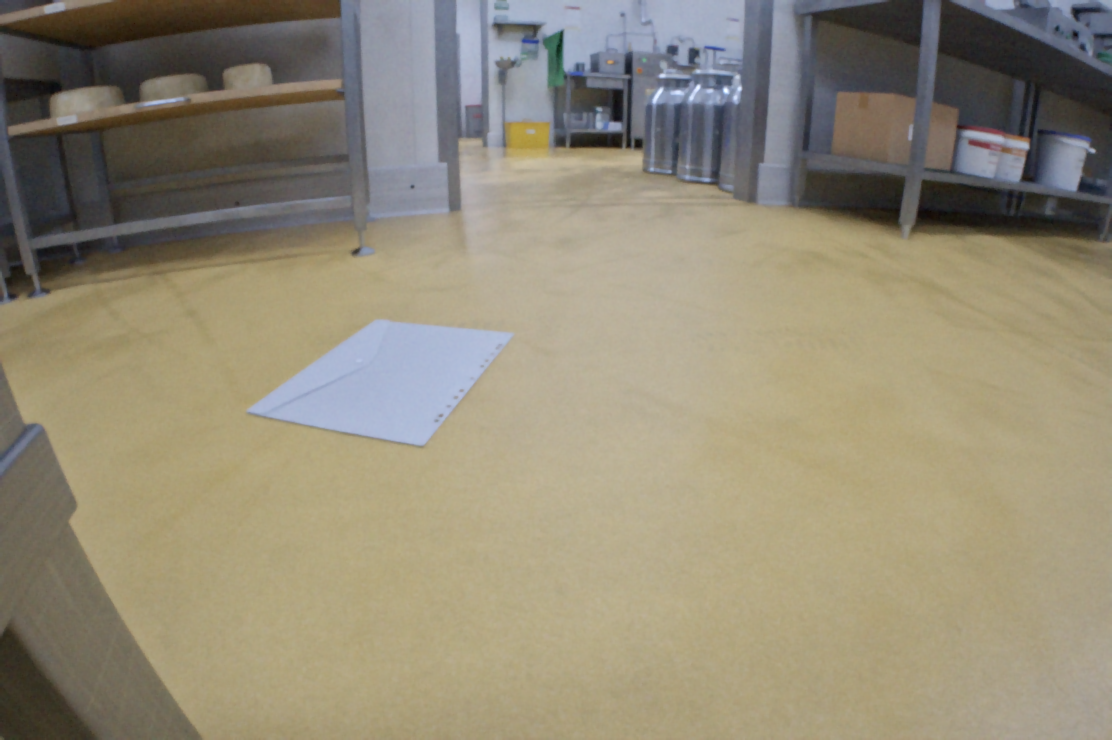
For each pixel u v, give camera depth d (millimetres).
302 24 1511
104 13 964
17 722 103
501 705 288
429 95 1719
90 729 111
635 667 312
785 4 1902
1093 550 353
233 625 326
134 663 141
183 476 477
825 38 2004
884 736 249
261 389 650
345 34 1084
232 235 1631
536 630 340
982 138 1713
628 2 6210
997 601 325
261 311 926
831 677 291
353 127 1173
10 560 93
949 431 550
